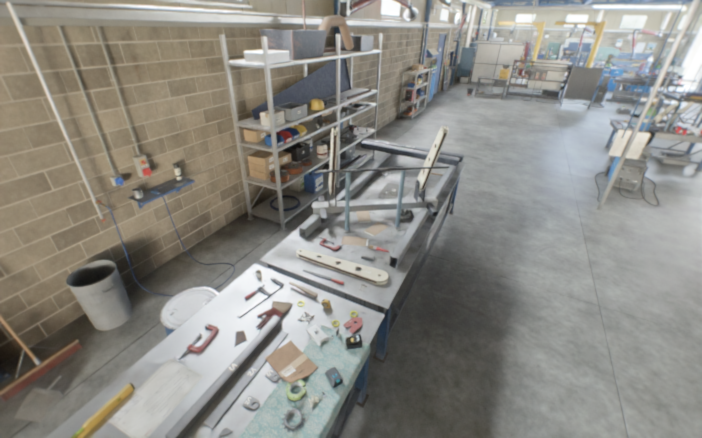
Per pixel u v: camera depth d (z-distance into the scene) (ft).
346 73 22.473
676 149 27.254
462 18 48.135
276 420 5.916
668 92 37.203
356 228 11.549
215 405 6.126
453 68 54.226
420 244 10.790
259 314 7.955
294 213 17.111
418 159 17.659
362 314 8.129
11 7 7.903
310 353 7.133
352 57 22.862
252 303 8.365
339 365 6.897
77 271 10.651
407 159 17.622
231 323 7.796
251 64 12.936
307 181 18.895
